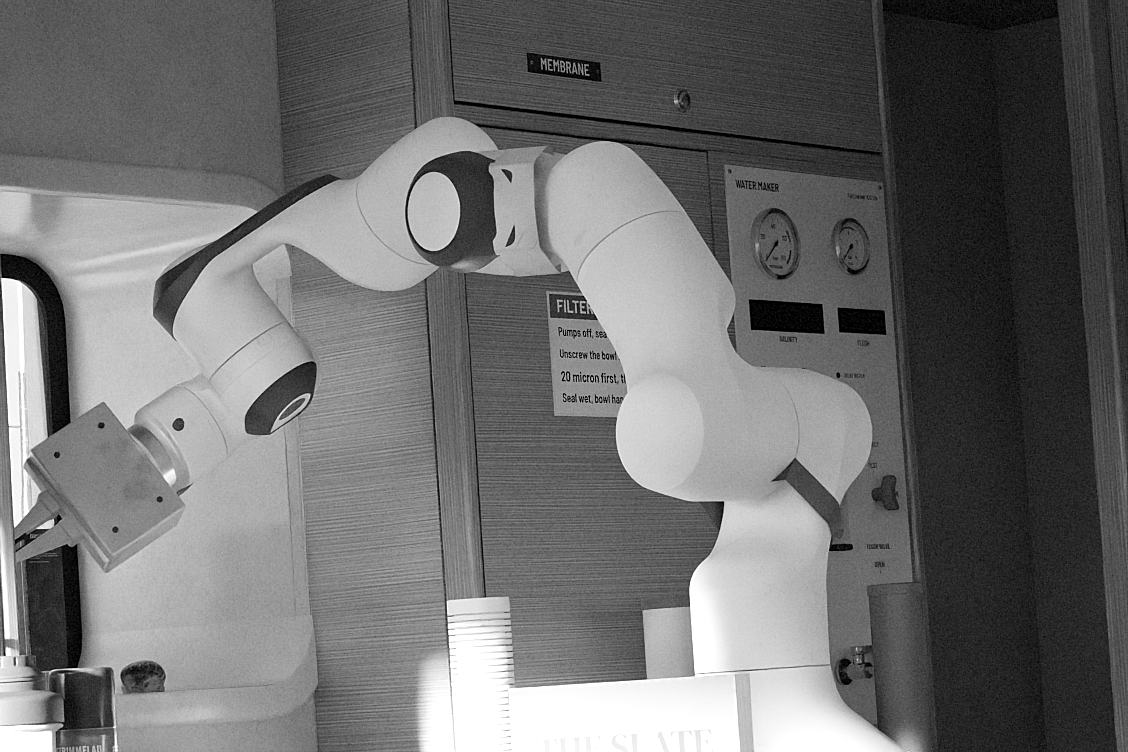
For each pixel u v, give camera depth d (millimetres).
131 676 3584
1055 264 4691
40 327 3971
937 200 4629
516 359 3598
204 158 3637
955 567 4565
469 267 2865
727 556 2700
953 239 4647
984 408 4657
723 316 2735
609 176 2804
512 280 3607
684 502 3775
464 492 3517
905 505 4074
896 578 4045
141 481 3188
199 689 3698
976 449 4632
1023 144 4733
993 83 4763
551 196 2829
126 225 3754
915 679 3660
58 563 3706
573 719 1532
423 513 3557
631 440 2652
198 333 3163
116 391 3906
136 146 3567
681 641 3597
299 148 3702
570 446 3646
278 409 3167
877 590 3672
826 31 4069
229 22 3686
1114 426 3914
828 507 2715
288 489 3702
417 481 3564
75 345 3959
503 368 3581
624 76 3781
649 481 2655
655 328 2724
